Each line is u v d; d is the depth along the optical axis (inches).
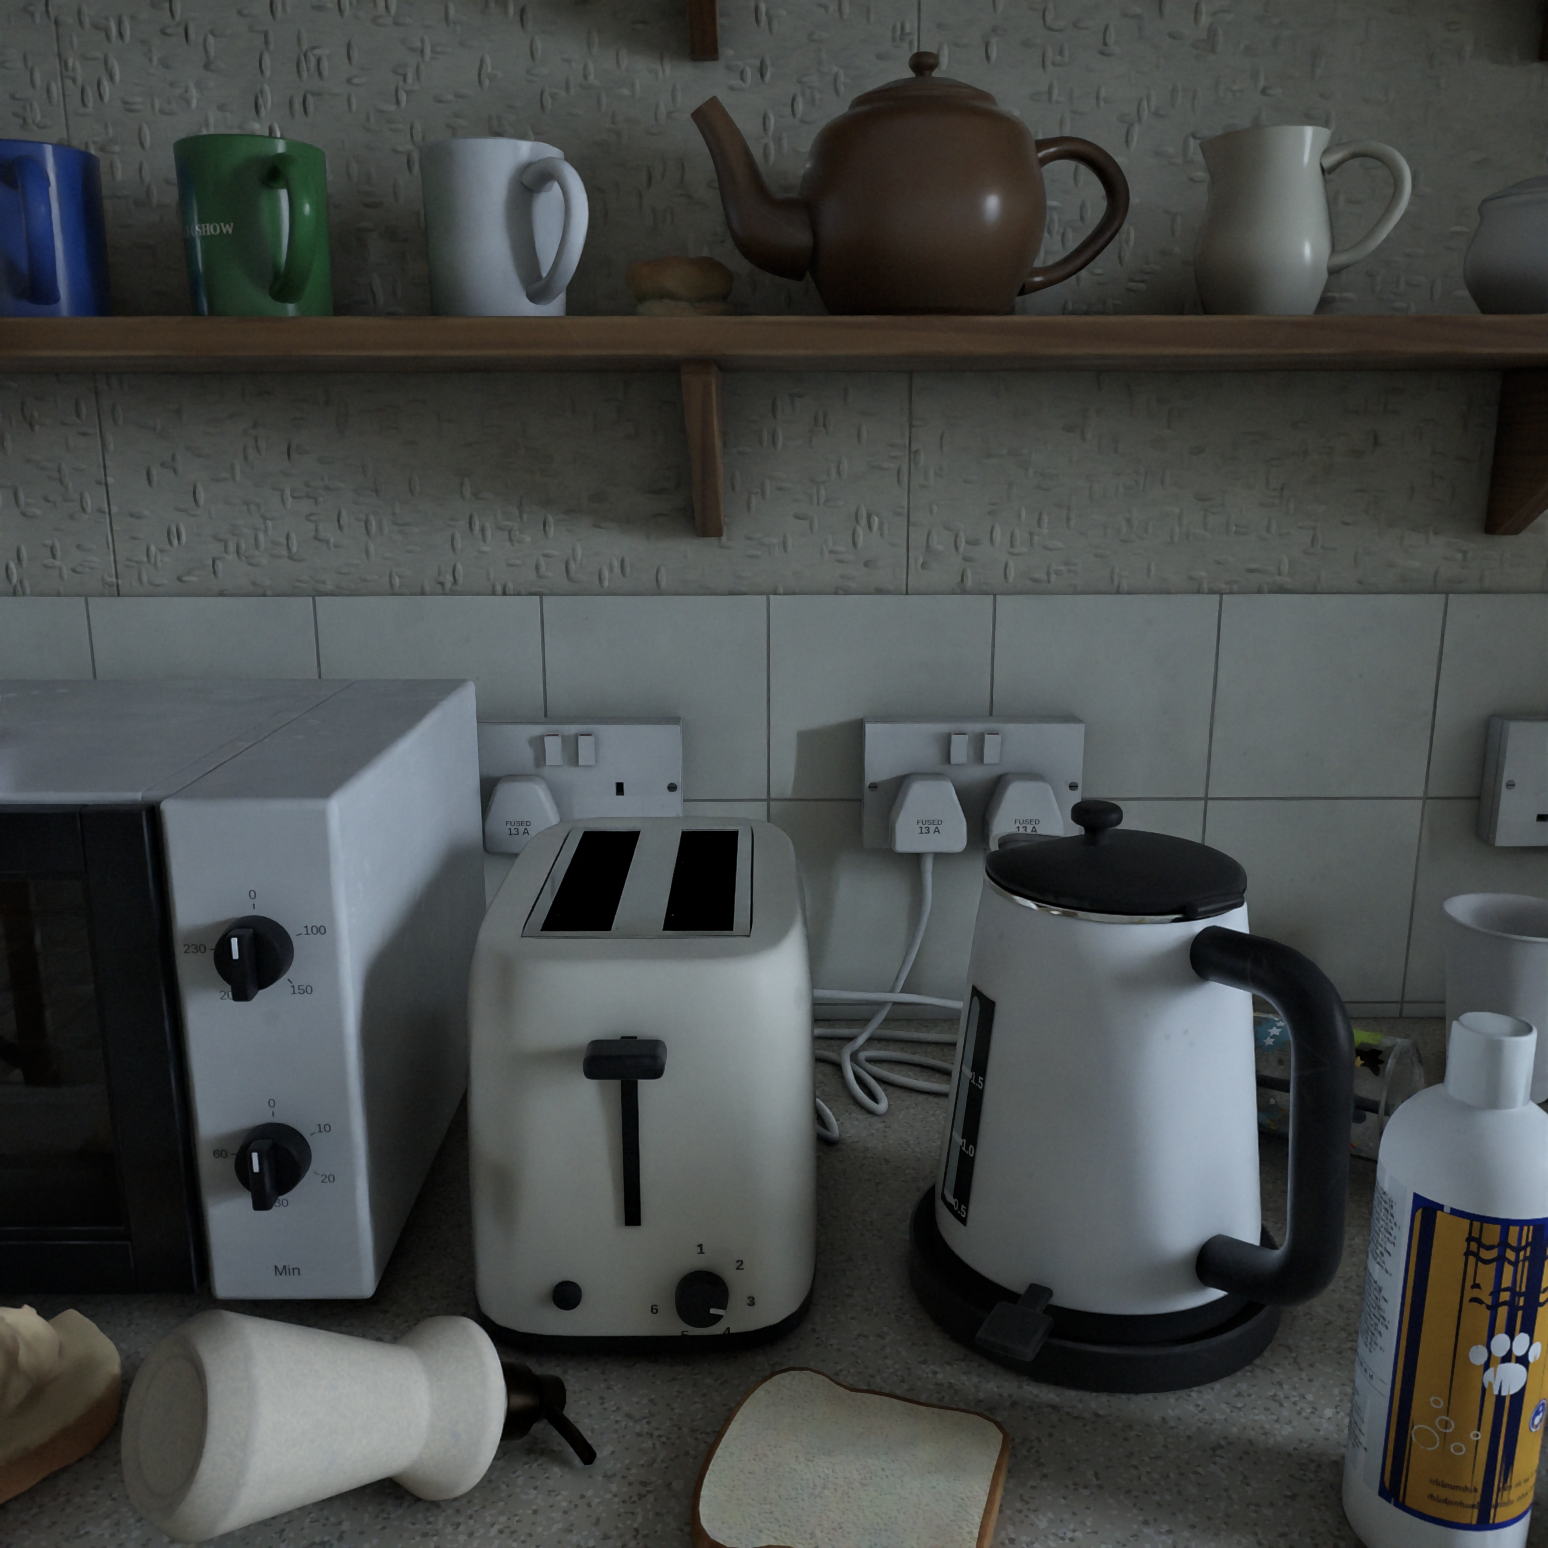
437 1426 21.02
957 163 28.73
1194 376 36.07
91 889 23.94
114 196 34.92
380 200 34.98
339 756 26.82
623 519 36.85
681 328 28.20
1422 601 37.23
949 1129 26.75
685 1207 24.43
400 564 37.09
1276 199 29.76
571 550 37.03
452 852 32.68
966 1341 25.53
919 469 36.58
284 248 30.17
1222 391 36.16
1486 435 36.46
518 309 30.64
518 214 30.18
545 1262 24.67
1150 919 23.54
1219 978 23.36
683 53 34.22
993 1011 25.13
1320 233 29.98
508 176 29.91
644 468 36.54
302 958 24.34
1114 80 34.42
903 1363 25.22
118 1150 25.27
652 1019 23.82
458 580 37.20
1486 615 37.32
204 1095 24.94
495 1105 24.34
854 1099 35.19
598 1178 24.30
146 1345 25.76
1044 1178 24.56
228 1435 18.31
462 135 34.63
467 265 30.31
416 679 35.18
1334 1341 25.80
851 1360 25.30
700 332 28.22
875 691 37.72
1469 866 38.96
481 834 36.07
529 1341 25.09
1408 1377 19.85
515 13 34.00
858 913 39.19
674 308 32.20
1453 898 36.16
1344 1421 23.72
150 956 24.23
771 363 31.42
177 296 35.48
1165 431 36.39
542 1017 23.84
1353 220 35.21
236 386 36.01
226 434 36.28
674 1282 24.73
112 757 26.78
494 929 25.48
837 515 36.85
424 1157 29.88
